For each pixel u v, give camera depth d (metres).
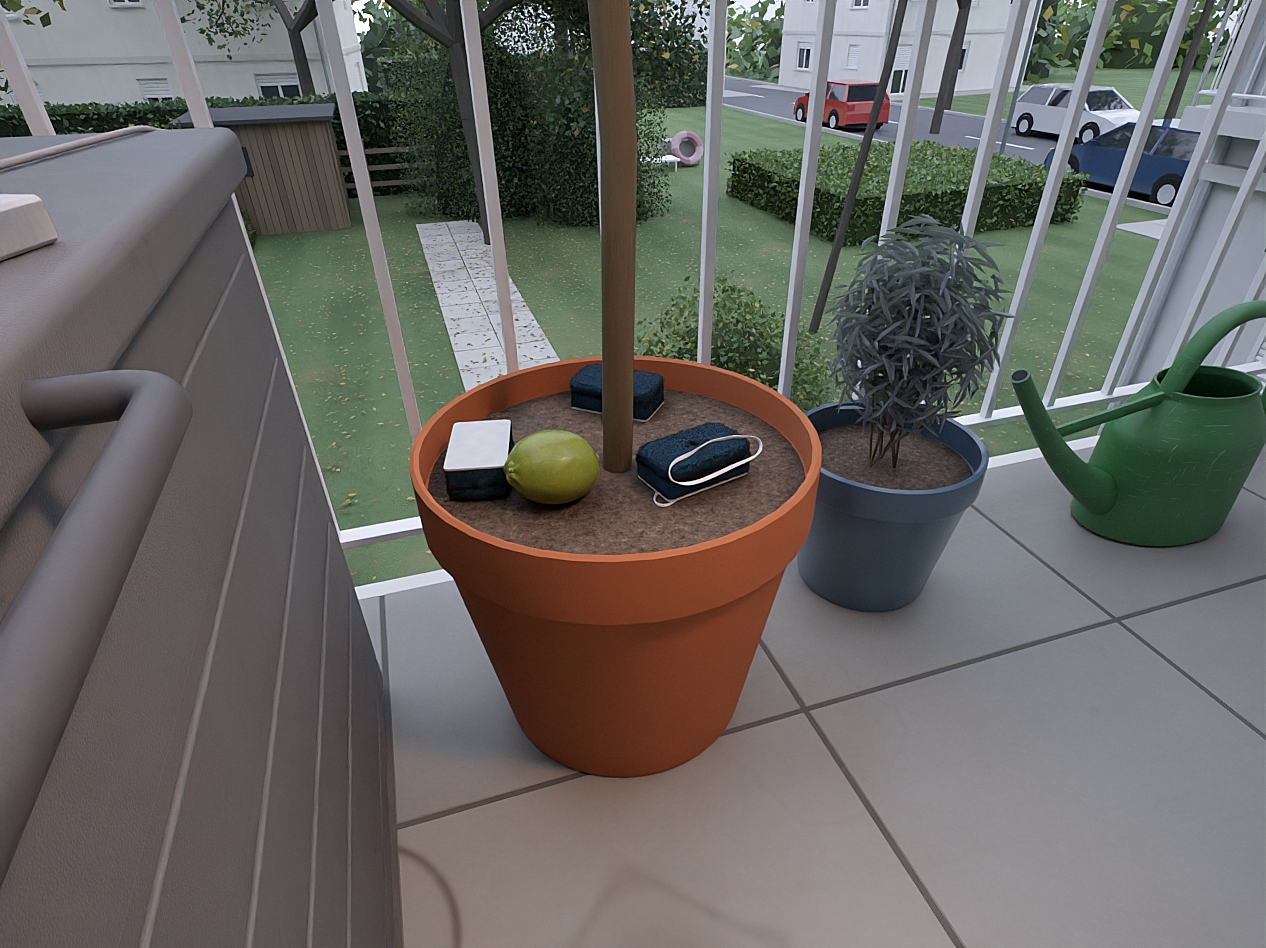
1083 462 0.881
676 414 0.685
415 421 0.759
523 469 0.526
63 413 0.162
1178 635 0.805
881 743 0.691
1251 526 0.972
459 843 0.612
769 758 0.679
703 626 0.525
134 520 0.124
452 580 0.898
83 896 0.166
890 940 0.544
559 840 0.613
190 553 0.274
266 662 0.344
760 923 0.556
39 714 0.088
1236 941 0.541
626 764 0.643
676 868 0.592
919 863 0.593
